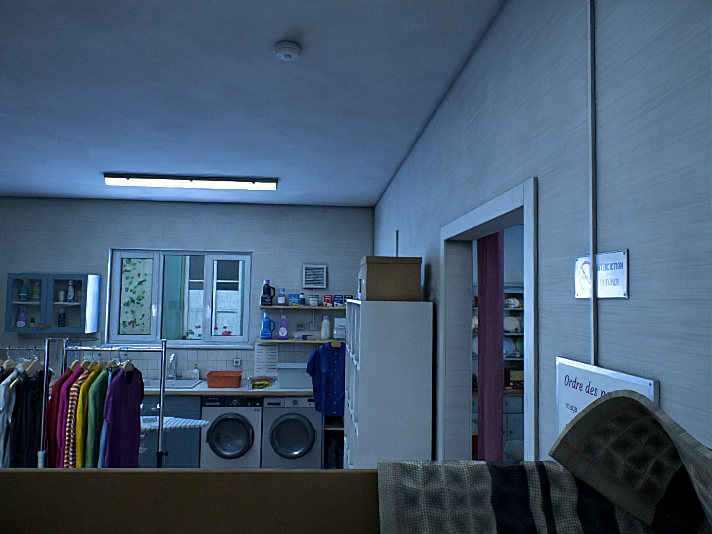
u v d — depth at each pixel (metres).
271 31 2.031
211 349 5.777
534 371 1.464
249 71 2.399
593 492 0.188
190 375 5.738
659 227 0.956
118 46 2.178
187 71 2.411
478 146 2.071
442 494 0.183
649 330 0.979
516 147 1.667
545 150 1.450
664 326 0.937
